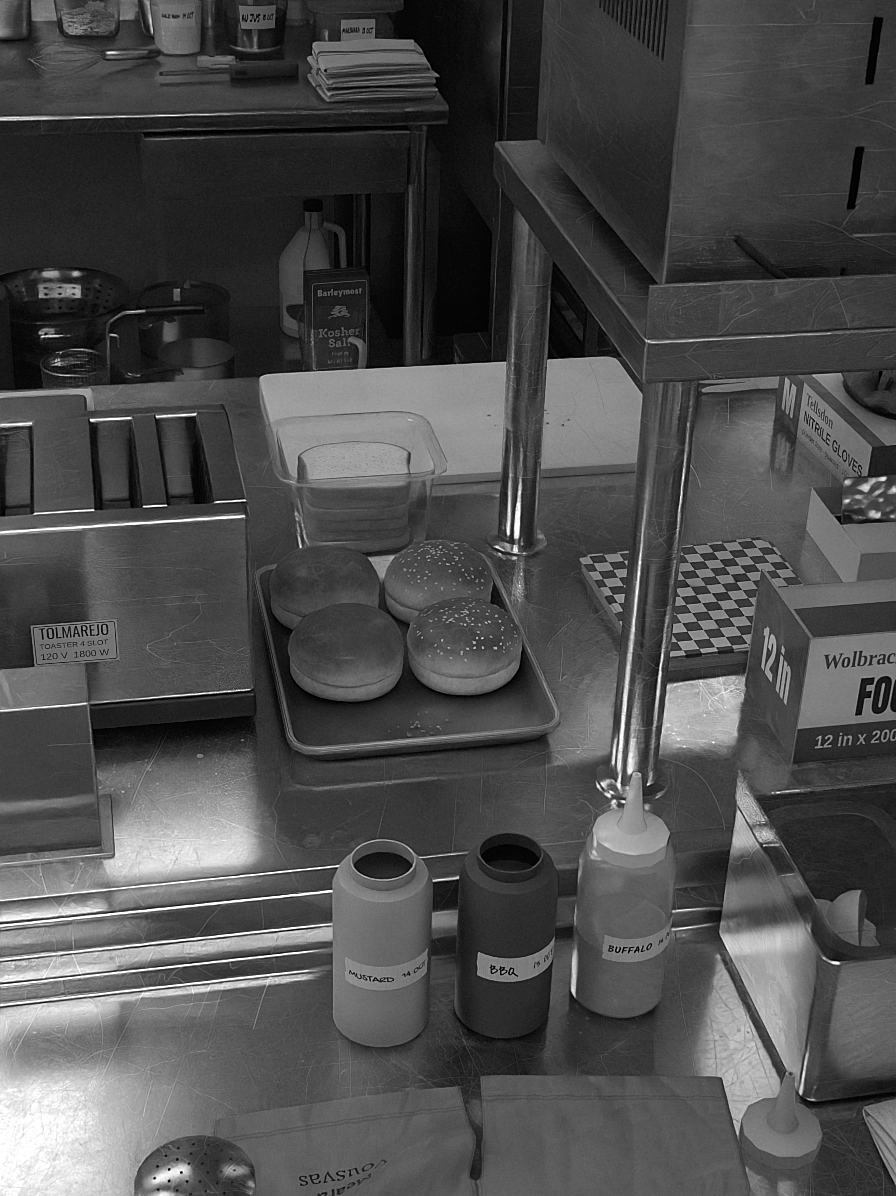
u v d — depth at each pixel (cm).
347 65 333.8
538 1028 135.2
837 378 212.9
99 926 137.7
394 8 362.5
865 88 130.1
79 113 325.8
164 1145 112.5
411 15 405.9
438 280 438.9
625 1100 128.9
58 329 381.9
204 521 148.7
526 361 178.1
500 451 206.5
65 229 415.1
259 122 332.2
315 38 370.7
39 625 150.4
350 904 126.7
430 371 225.8
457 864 143.8
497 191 328.1
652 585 142.3
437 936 141.2
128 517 148.0
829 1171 124.1
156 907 138.3
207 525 148.8
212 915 139.3
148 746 156.5
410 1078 130.5
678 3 126.4
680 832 148.2
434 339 422.8
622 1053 133.2
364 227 418.4
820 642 151.2
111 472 167.5
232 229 422.8
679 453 136.7
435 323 420.8
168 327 393.4
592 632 175.1
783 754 158.2
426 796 151.4
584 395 220.8
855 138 131.9
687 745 159.0
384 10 361.9
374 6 361.1
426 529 192.4
